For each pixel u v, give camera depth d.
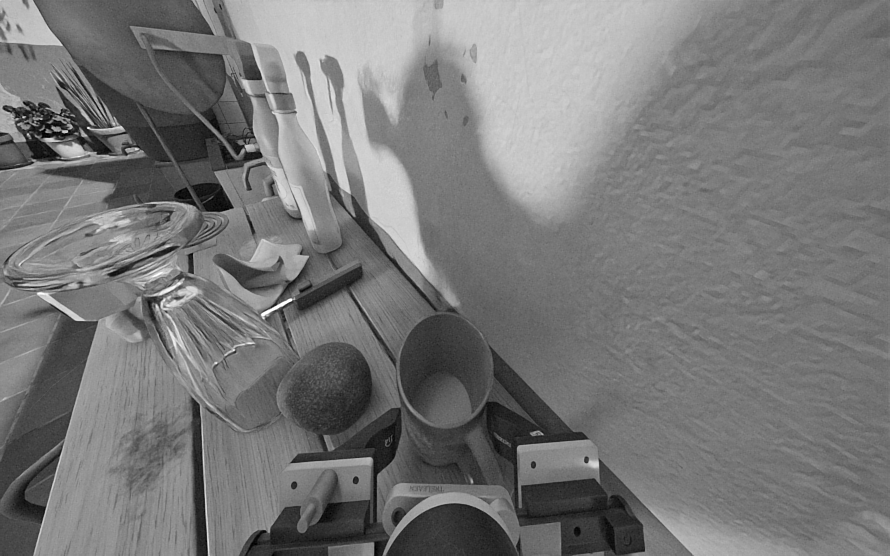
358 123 0.317
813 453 0.096
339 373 0.185
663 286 0.116
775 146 0.077
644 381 0.141
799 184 0.076
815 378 0.089
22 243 1.427
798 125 0.073
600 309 0.146
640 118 0.100
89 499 0.168
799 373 0.091
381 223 0.388
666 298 0.117
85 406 0.208
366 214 0.426
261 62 0.243
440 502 0.071
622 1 0.092
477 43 0.144
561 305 0.168
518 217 0.169
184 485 0.179
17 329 1.041
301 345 0.273
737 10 0.073
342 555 0.079
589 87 0.110
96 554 0.151
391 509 0.077
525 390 0.242
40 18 2.019
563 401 0.204
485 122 0.161
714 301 0.103
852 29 0.061
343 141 0.386
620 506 0.093
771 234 0.084
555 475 0.099
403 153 0.257
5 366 0.928
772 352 0.095
